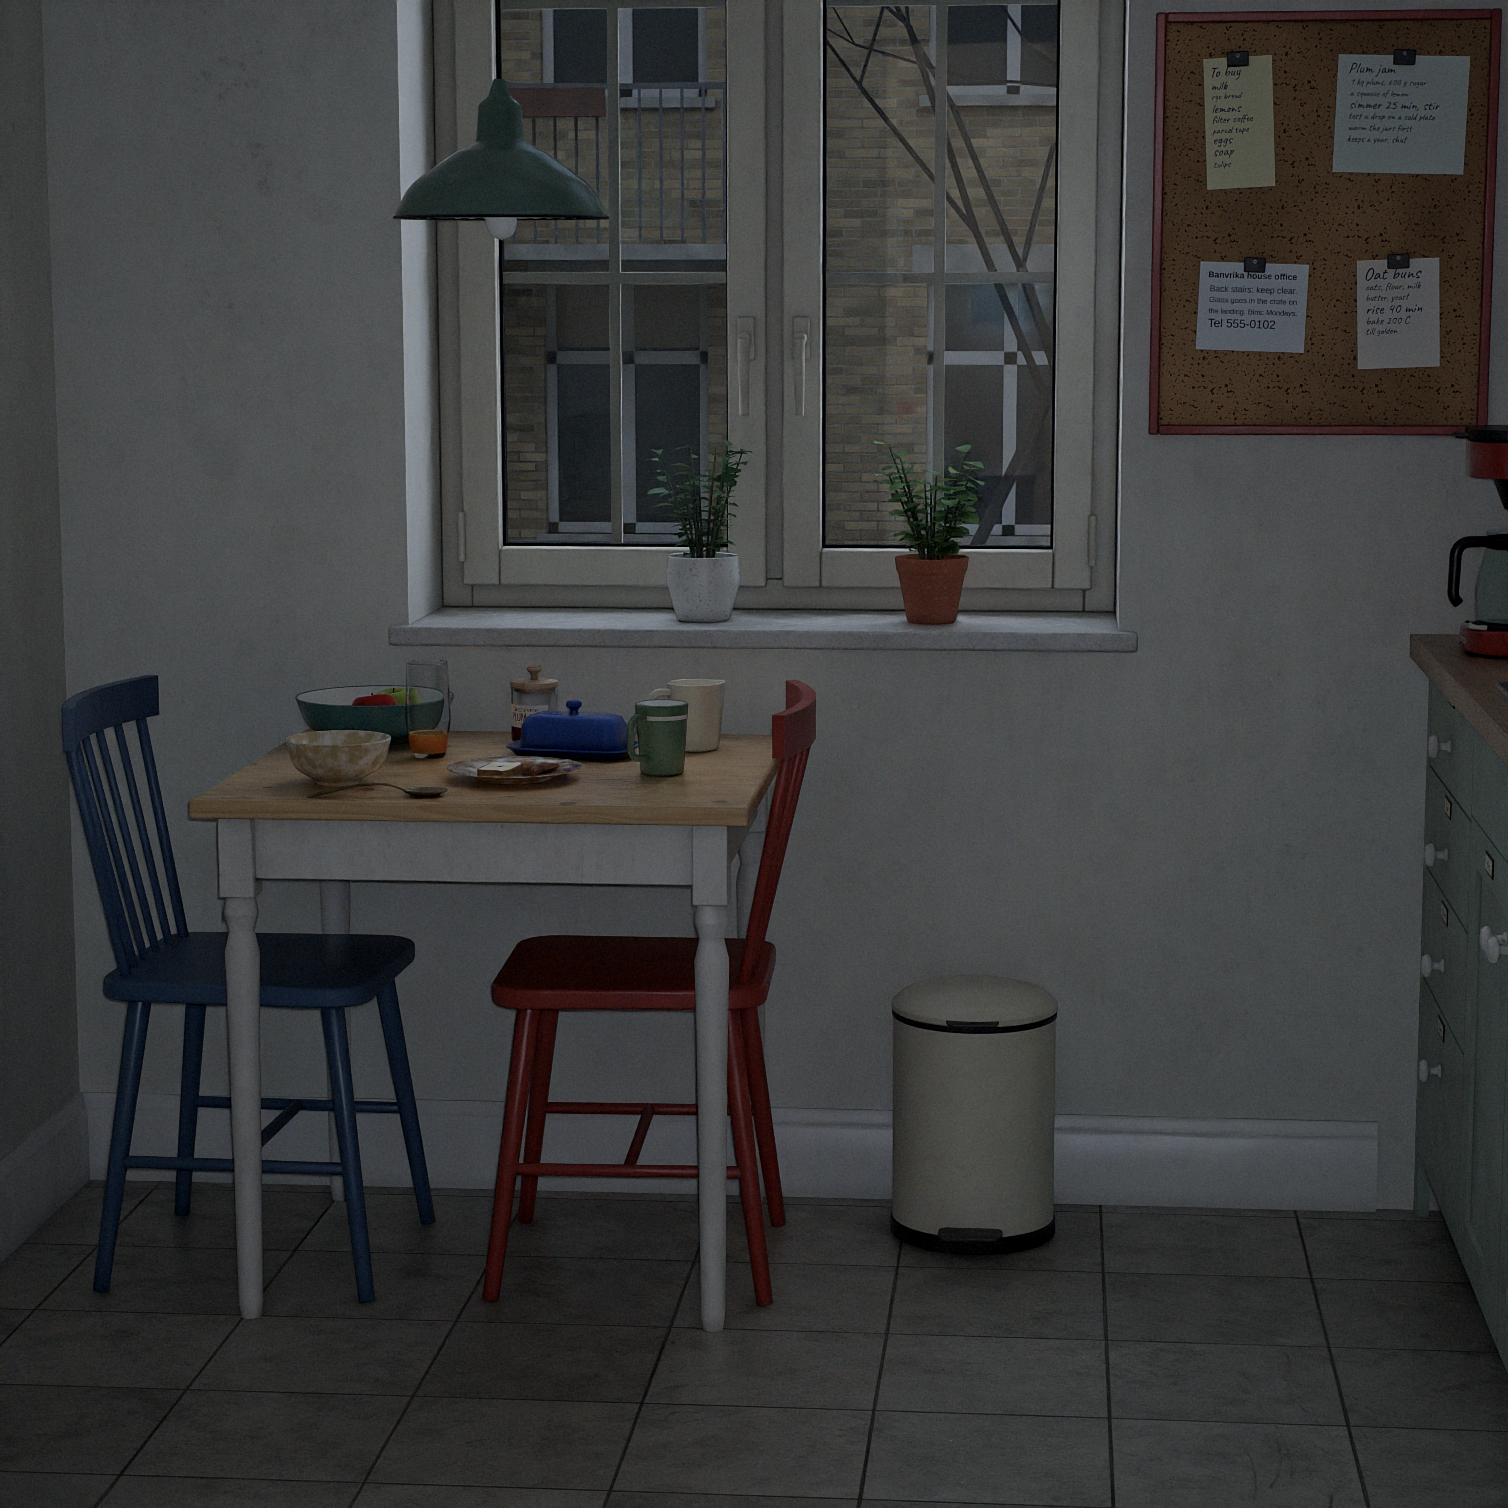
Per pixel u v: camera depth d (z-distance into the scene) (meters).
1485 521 4.818
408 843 4.357
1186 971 4.964
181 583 5.020
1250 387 4.808
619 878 4.337
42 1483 3.877
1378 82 4.723
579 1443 4.002
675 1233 4.868
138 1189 5.107
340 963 4.654
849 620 5.052
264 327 4.946
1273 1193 4.986
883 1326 4.440
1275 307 4.785
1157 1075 4.993
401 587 4.988
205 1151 5.138
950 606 4.993
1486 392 4.769
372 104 4.879
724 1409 4.119
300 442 4.968
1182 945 4.958
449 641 4.968
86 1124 5.140
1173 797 4.925
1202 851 4.933
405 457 4.957
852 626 4.967
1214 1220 4.931
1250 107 4.745
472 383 5.179
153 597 5.027
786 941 5.016
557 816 4.287
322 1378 4.237
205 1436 4.029
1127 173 4.790
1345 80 4.727
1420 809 4.892
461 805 4.298
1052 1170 4.828
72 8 4.900
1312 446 4.825
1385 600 4.850
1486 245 4.737
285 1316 4.488
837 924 5.004
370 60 4.870
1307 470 4.831
